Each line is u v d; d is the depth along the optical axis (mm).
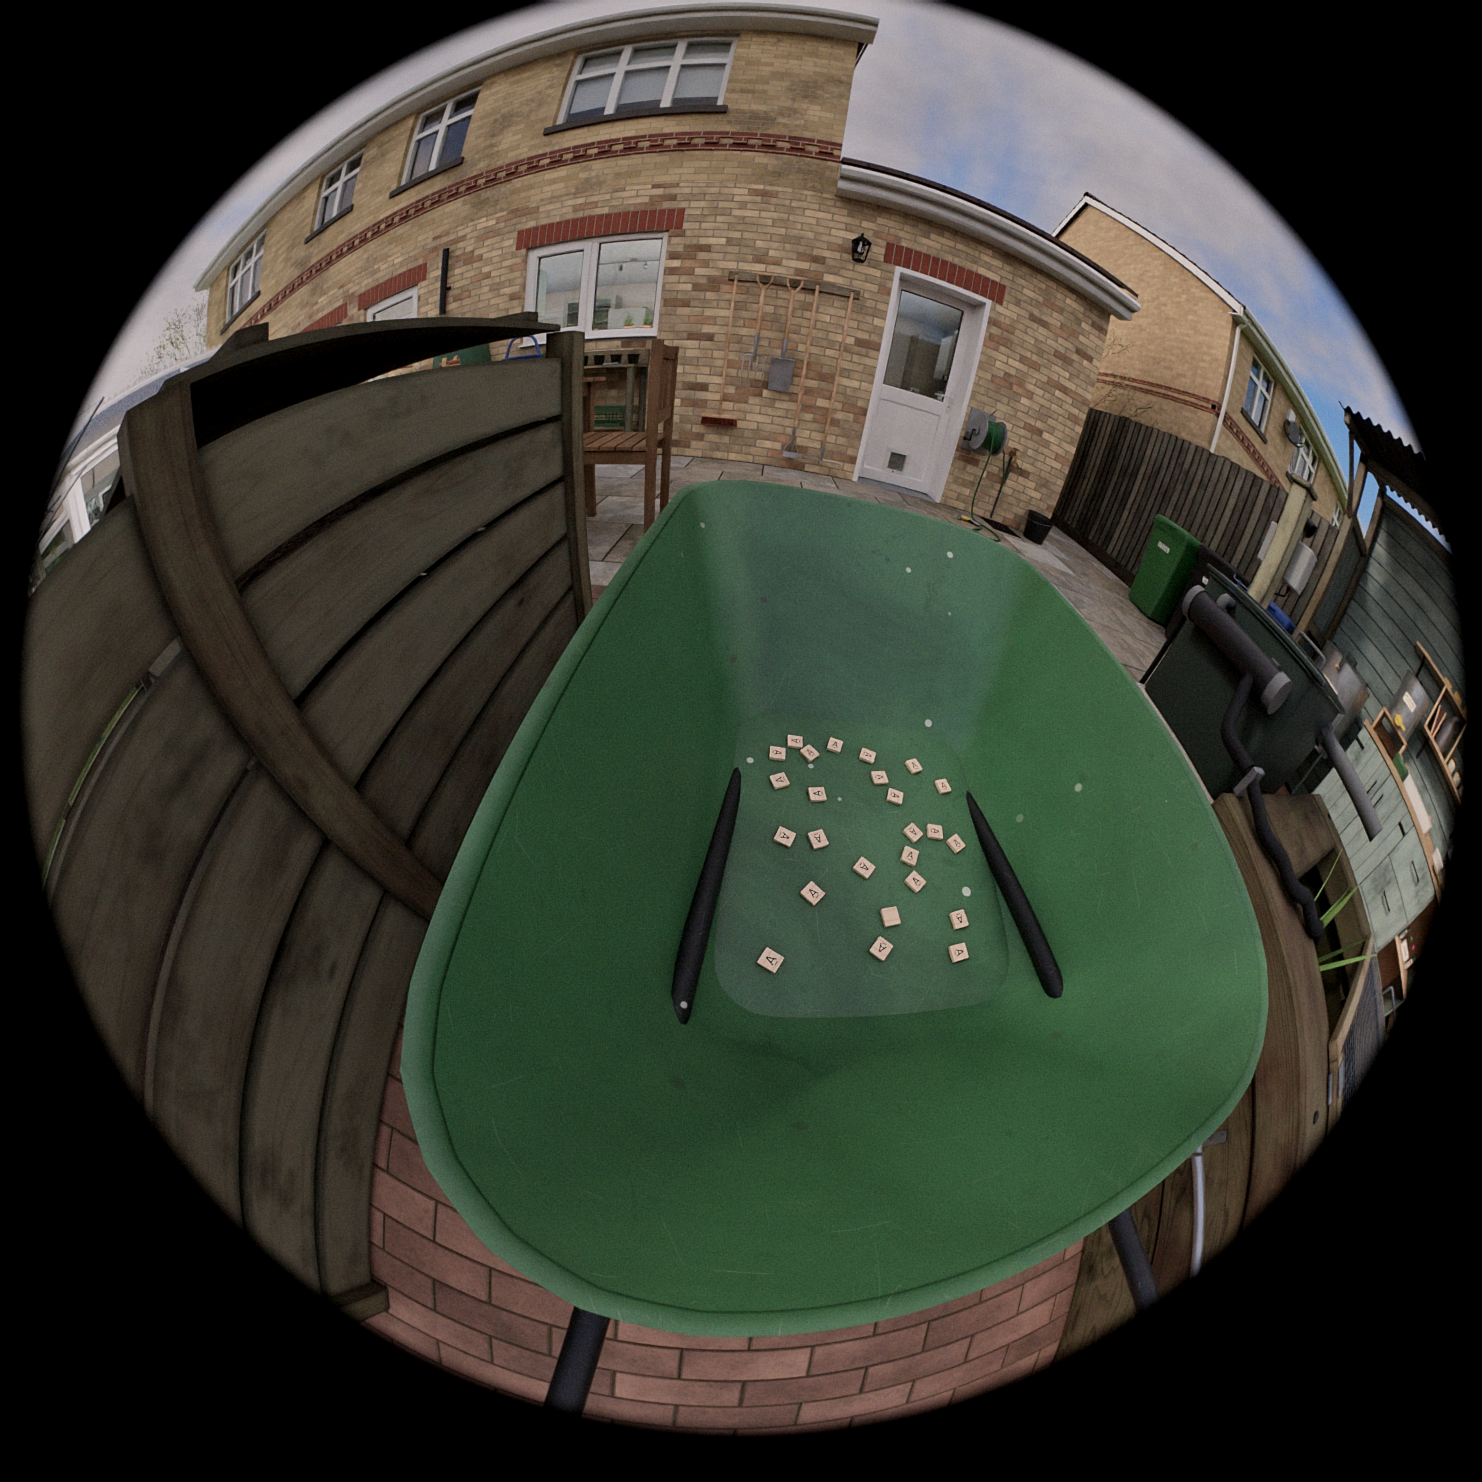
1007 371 2365
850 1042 283
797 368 2683
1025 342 2126
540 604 927
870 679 622
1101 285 1332
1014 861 426
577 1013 184
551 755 225
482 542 634
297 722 278
